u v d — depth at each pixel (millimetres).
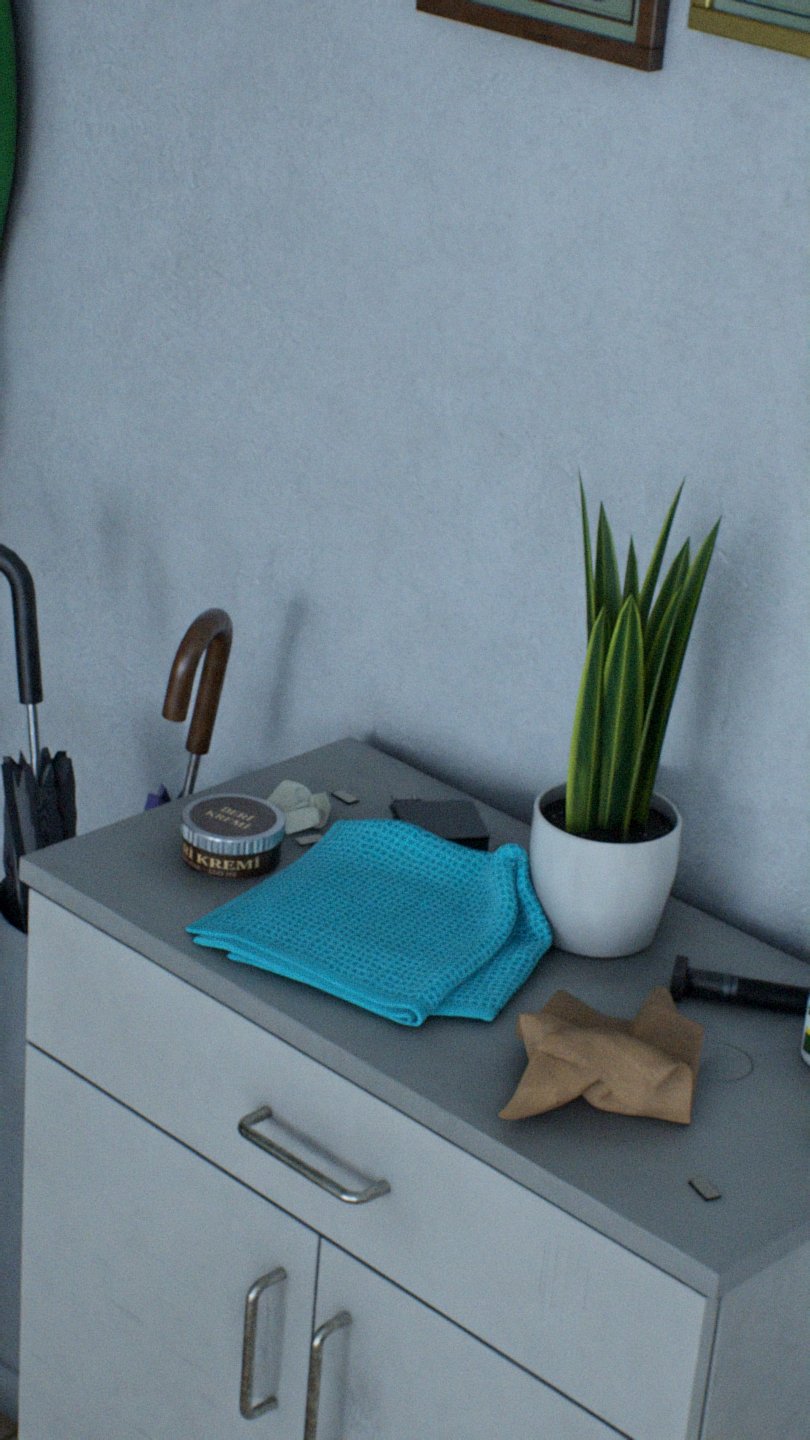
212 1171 2225
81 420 2749
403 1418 2134
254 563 2622
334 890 2239
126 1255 2343
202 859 2283
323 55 2385
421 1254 2066
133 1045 2256
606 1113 2014
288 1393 2231
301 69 2408
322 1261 2154
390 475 2461
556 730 2400
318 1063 2094
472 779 2489
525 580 2379
